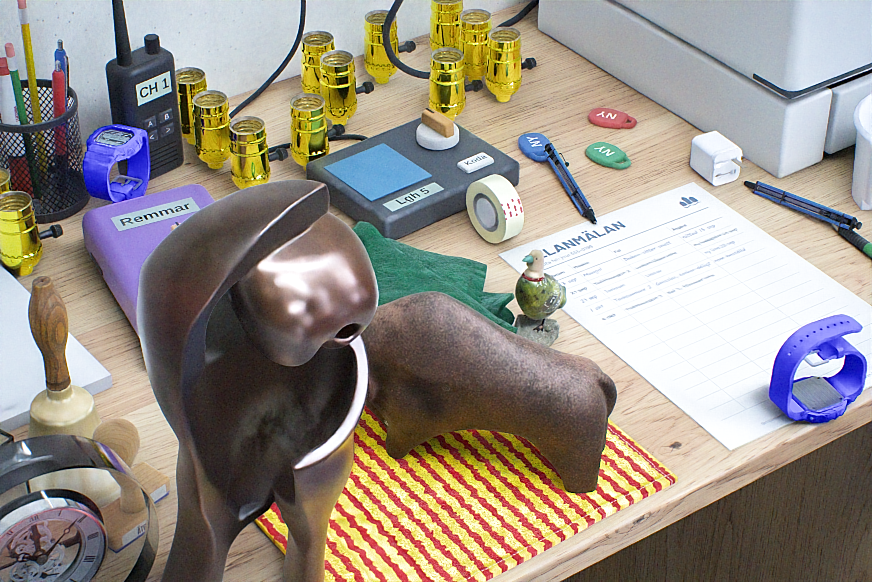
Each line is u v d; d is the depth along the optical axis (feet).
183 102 5.179
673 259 4.781
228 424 3.459
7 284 4.639
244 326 3.244
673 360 4.416
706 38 5.172
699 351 4.446
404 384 3.936
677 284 4.685
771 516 5.600
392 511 3.956
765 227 4.916
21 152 4.909
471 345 3.870
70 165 5.115
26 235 4.636
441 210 4.913
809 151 5.132
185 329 3.143
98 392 4.327
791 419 4.226
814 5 4.818
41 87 4.984
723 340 4.483
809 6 4.811
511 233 4.796
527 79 5.621
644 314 4.576
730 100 5.176
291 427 3.581
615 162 5.179
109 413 4.264
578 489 3.989
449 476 4.051
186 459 3.405
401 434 4.037
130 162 5.045
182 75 5.224
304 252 3.227
